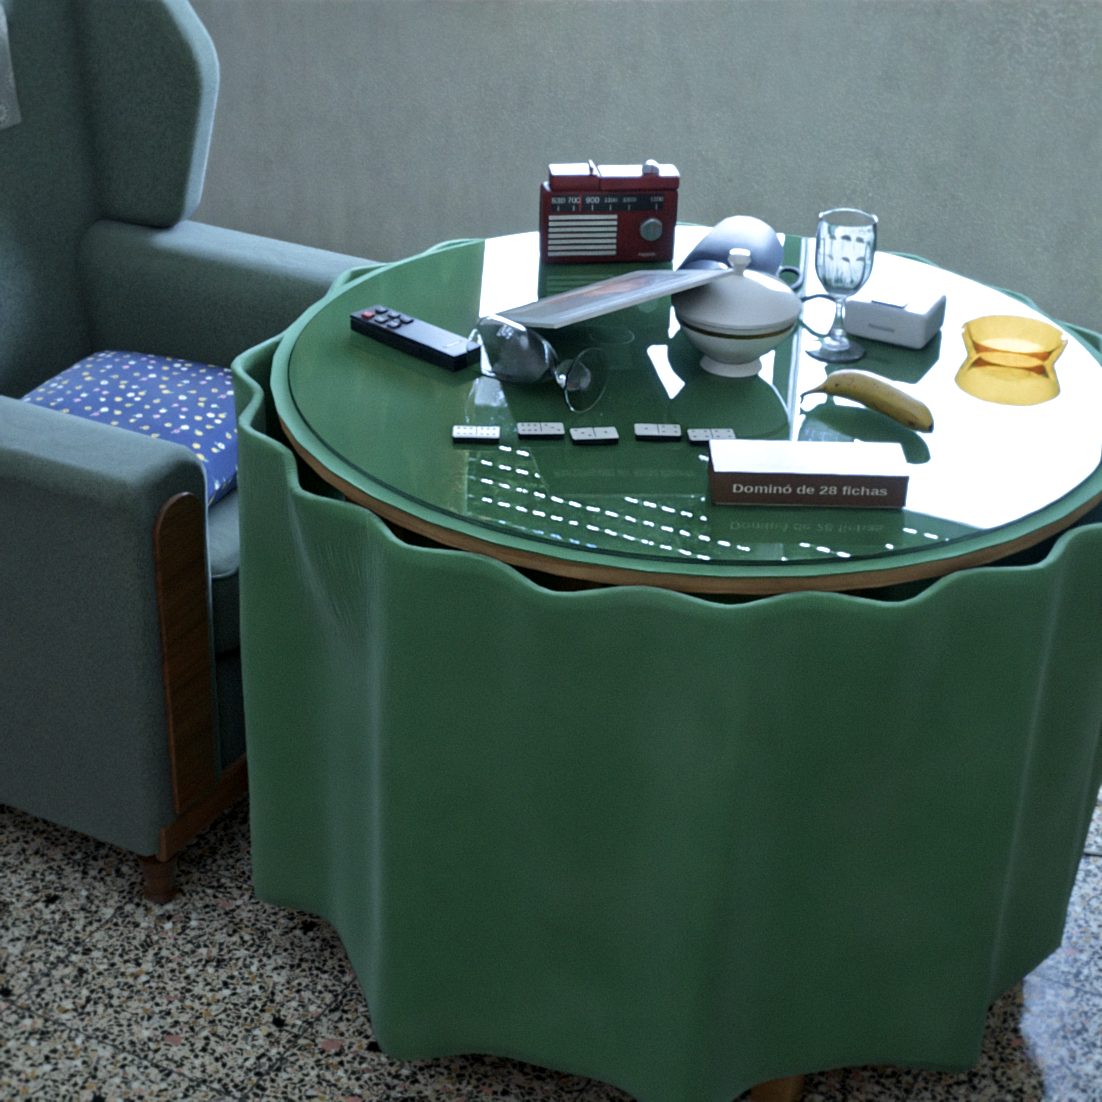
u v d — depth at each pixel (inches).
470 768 82.23
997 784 82.22
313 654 89.73
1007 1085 94.91
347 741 88.91
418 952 86.37
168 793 100.04
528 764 80.58
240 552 89.79
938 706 80.46
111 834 101.55
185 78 114.02
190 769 100.70
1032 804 88.32
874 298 94.88
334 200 173.73
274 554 88.28
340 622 85.24
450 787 82.66
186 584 96.43
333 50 167.66
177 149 116.32
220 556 101.68
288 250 117.48
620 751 79.47
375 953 88.93
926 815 83.27
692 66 153.67
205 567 98.11
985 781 82.18
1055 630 82.73
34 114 114.25
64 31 115.26
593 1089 93.95
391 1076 94.31
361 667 85.31
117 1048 95.37
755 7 149.48
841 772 80.51
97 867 107.21
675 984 82.81
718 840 78.93
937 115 146.51
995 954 87.25
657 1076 85.51
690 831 79.14
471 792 82.81
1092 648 85.09
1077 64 140.46
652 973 83.78
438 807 83.05
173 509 93.97
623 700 78.22
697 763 77.71
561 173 100.84
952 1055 88.83
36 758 101.82
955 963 86.55
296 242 177.37
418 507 80.02
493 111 163.11
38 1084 93.15
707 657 75.61
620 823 81.26
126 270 118.15
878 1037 88.86
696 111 155.03
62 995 98.45
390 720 81.43
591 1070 88.14
